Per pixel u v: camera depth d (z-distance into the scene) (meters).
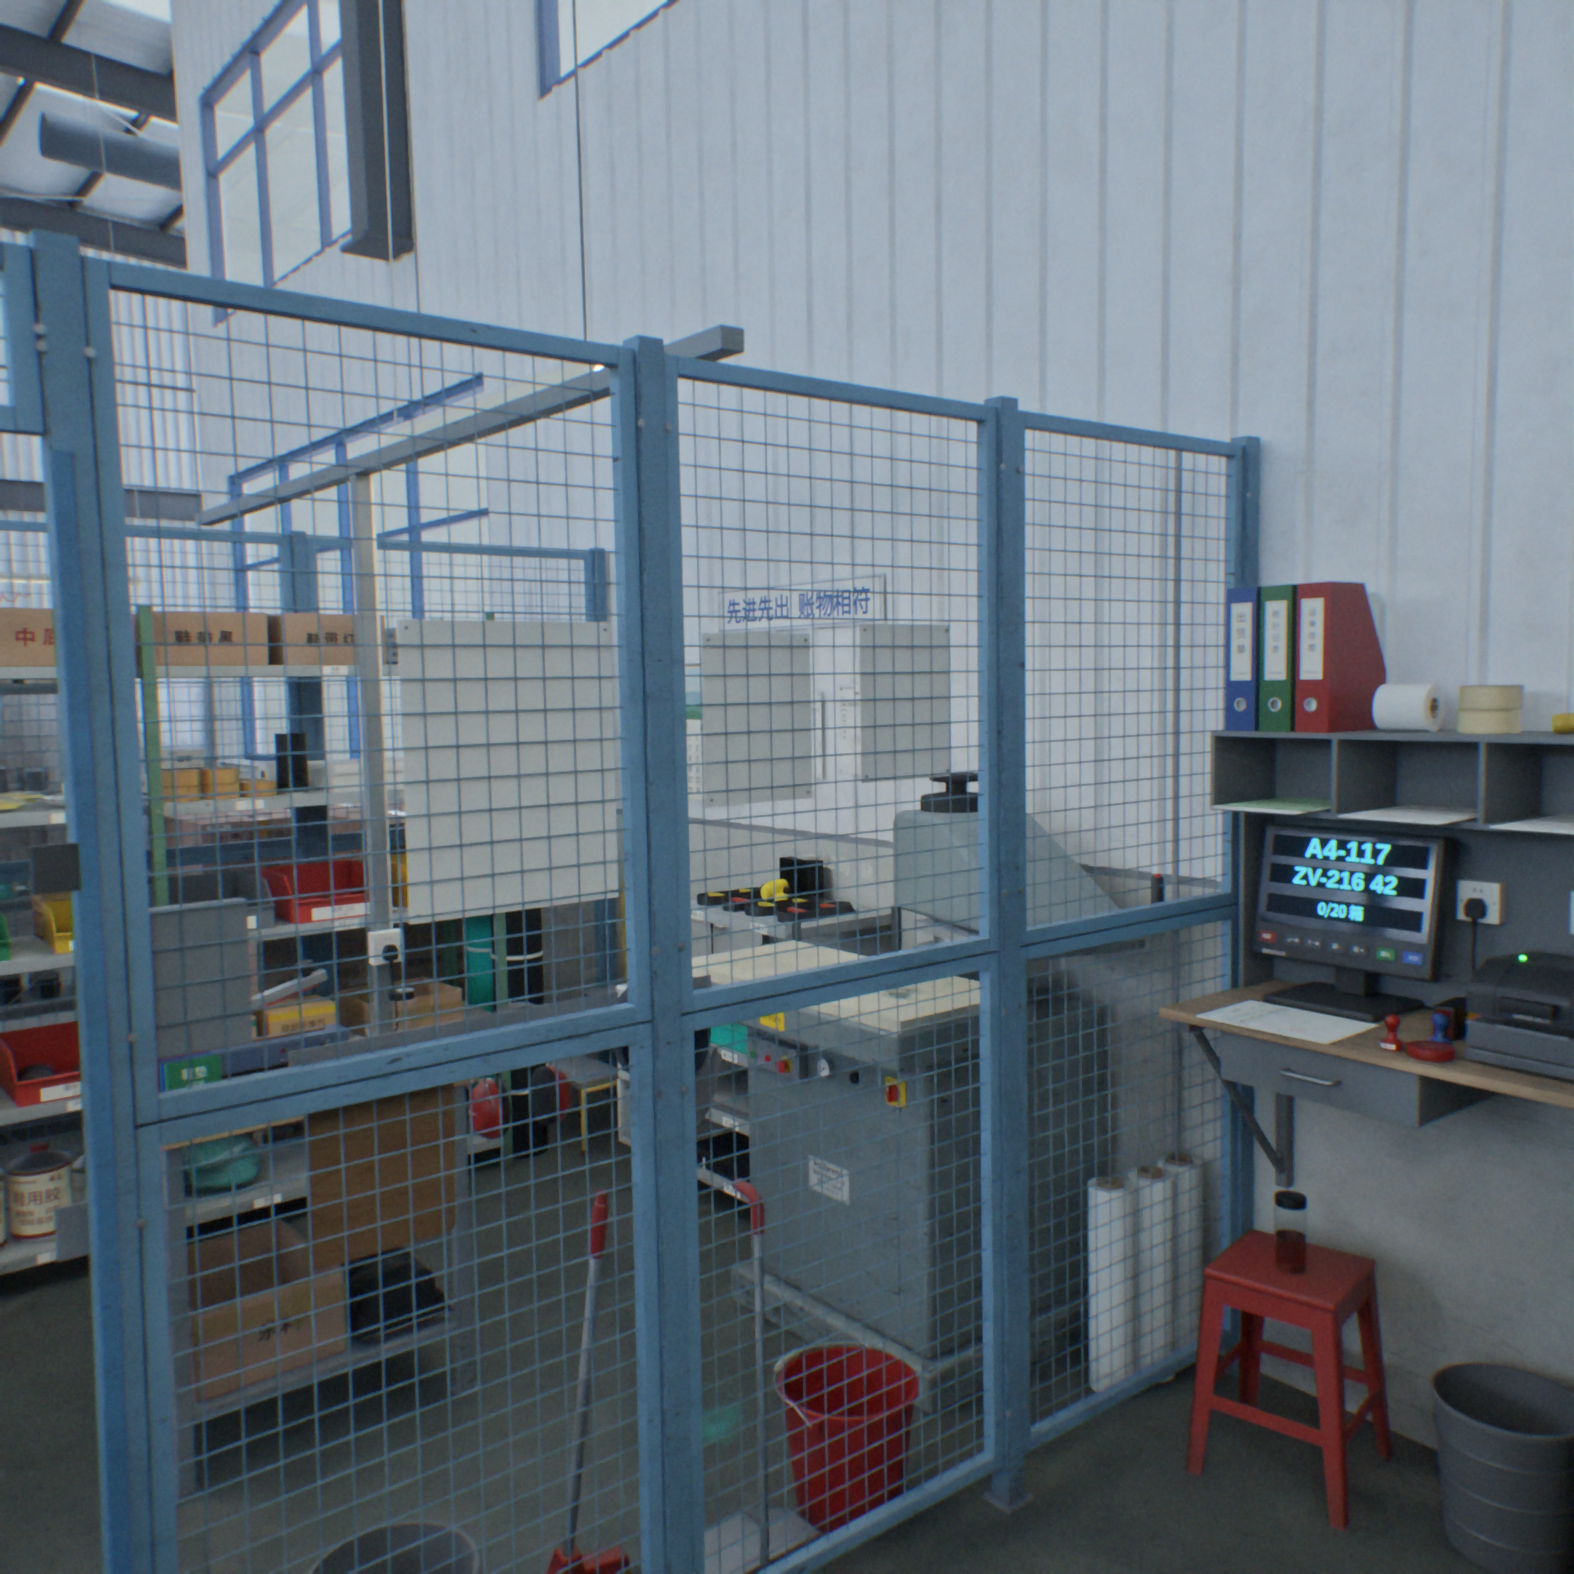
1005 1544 2.777
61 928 4.270
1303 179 3.146
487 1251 4.231
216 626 4.279
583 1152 5.055
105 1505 1.793
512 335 2.055
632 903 2.244
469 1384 3.403
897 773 2.624
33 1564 2.800
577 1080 5.093
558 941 5.591
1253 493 3.256
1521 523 2.840
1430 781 2.988
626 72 5.295
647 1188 2.287
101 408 1.716
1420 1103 2.620
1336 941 3.035
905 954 2.634
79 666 1.701
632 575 2.206
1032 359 3.816
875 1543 2.786
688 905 2.309
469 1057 2.086
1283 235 3.211
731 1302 3.852
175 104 17.279
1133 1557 2.734
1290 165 3.188
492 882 2.103
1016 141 3.814
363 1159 2.030
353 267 7.483
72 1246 1.788
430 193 6.688
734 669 2.369
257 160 8.592
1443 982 2.996
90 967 1.726
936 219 4.049
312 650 4.459
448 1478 3.042
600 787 2.213
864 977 2.587
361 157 6.713
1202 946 3.269
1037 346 3.776
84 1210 1.794
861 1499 2.785
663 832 2.257
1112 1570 2.696
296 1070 1.915
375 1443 3.188
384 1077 1.991
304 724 4.876
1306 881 3.106
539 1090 2.237
